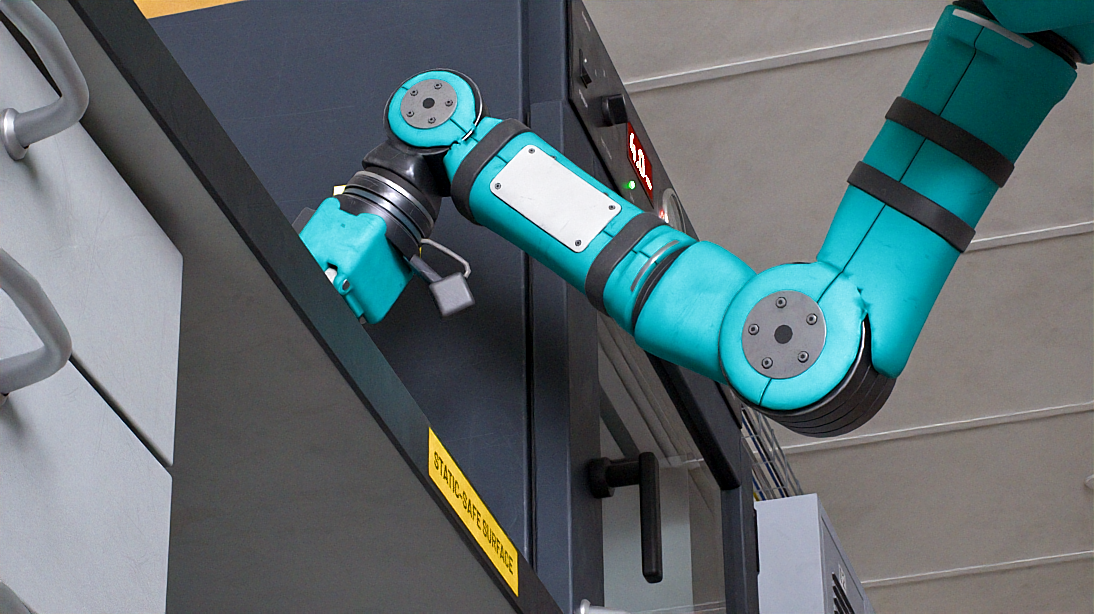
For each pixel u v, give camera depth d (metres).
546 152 2.030
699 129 4.811
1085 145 4.865
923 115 1.897
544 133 2.257
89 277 1.320
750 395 1.898
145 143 1.368
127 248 1.367
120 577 1.303
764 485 5.423
